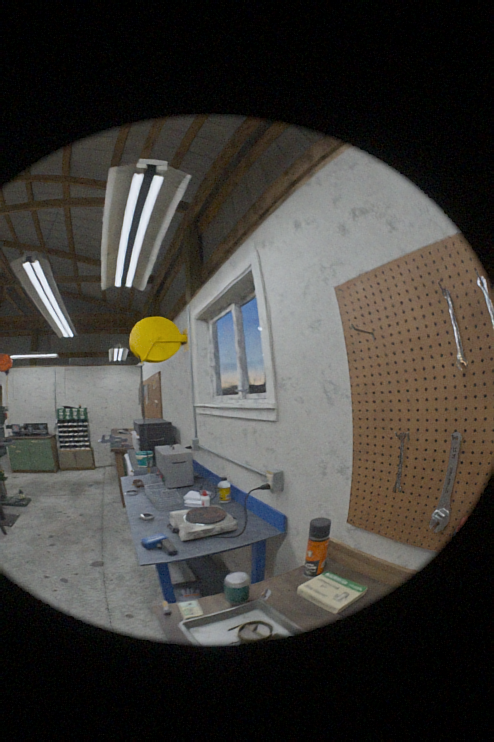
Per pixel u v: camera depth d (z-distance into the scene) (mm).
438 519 321
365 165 437
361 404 622
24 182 1768
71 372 5123
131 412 5499
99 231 2999
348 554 586
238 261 1277
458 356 337
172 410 2772
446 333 383
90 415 5179
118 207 911
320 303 777
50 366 4965
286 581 570
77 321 5253
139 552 795
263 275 1073
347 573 536
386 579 412
